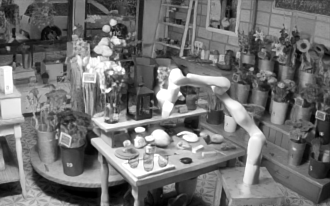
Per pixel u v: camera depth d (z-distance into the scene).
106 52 2.953
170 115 2.610
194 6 5.533
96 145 2.430
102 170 2.529
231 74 4.742
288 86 3.824
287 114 3.969
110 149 2.359
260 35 4.149
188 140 2.532
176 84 2.059
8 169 2.950
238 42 4.487
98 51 2.949
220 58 5.039
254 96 4.063
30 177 3.272
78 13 5.293
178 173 2.164
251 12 4.608
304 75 3.693
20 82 4.738
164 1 6.035
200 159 2.303
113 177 2.855
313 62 3.544
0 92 2.647
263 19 4.450
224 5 4.995
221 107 4.338
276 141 3.811
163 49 6.389
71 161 2.750
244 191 2.107
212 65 5.016
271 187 2.161
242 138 4.020
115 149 2.365
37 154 3.120
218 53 5.279
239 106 2.156
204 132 2.758
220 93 2.207
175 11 6.045
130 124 2.389
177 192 2.741
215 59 5.182
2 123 2.572
